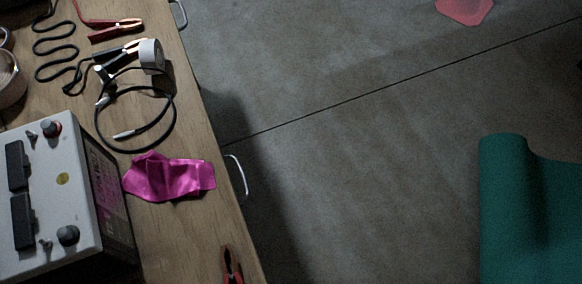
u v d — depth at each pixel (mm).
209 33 2165
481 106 1911
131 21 1022
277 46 2108
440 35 2095
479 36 2082
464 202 1723
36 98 955
